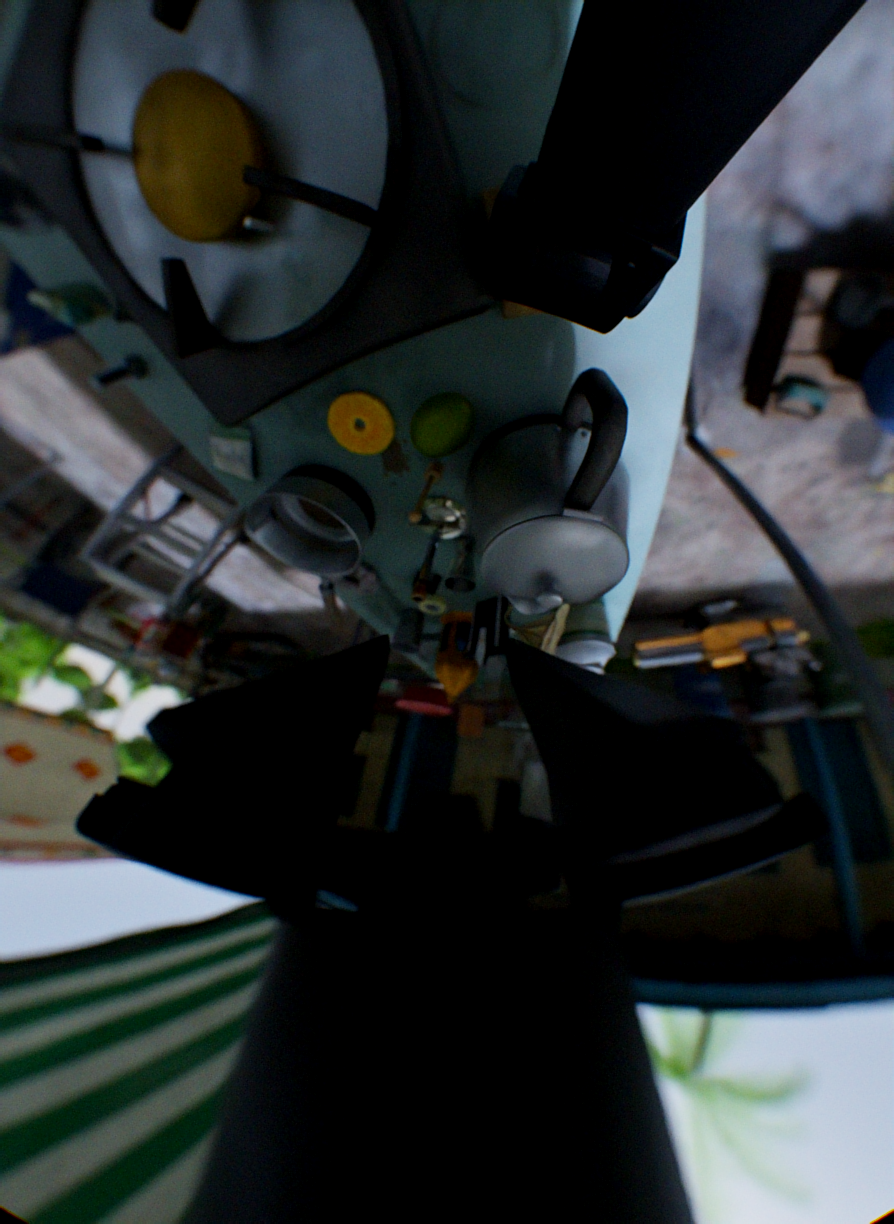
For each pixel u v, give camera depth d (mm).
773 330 408
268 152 57
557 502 187
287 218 87
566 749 68
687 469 869
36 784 1950
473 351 204
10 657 3773
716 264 359
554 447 206
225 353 159
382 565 509
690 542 1159
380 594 602
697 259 107
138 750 10151
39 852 836
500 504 215
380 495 368
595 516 172
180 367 165
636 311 90
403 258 109
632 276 66
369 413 259
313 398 255
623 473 221
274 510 372
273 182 58
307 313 135
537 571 221
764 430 658
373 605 651
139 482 811
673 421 218
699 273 115
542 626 347
